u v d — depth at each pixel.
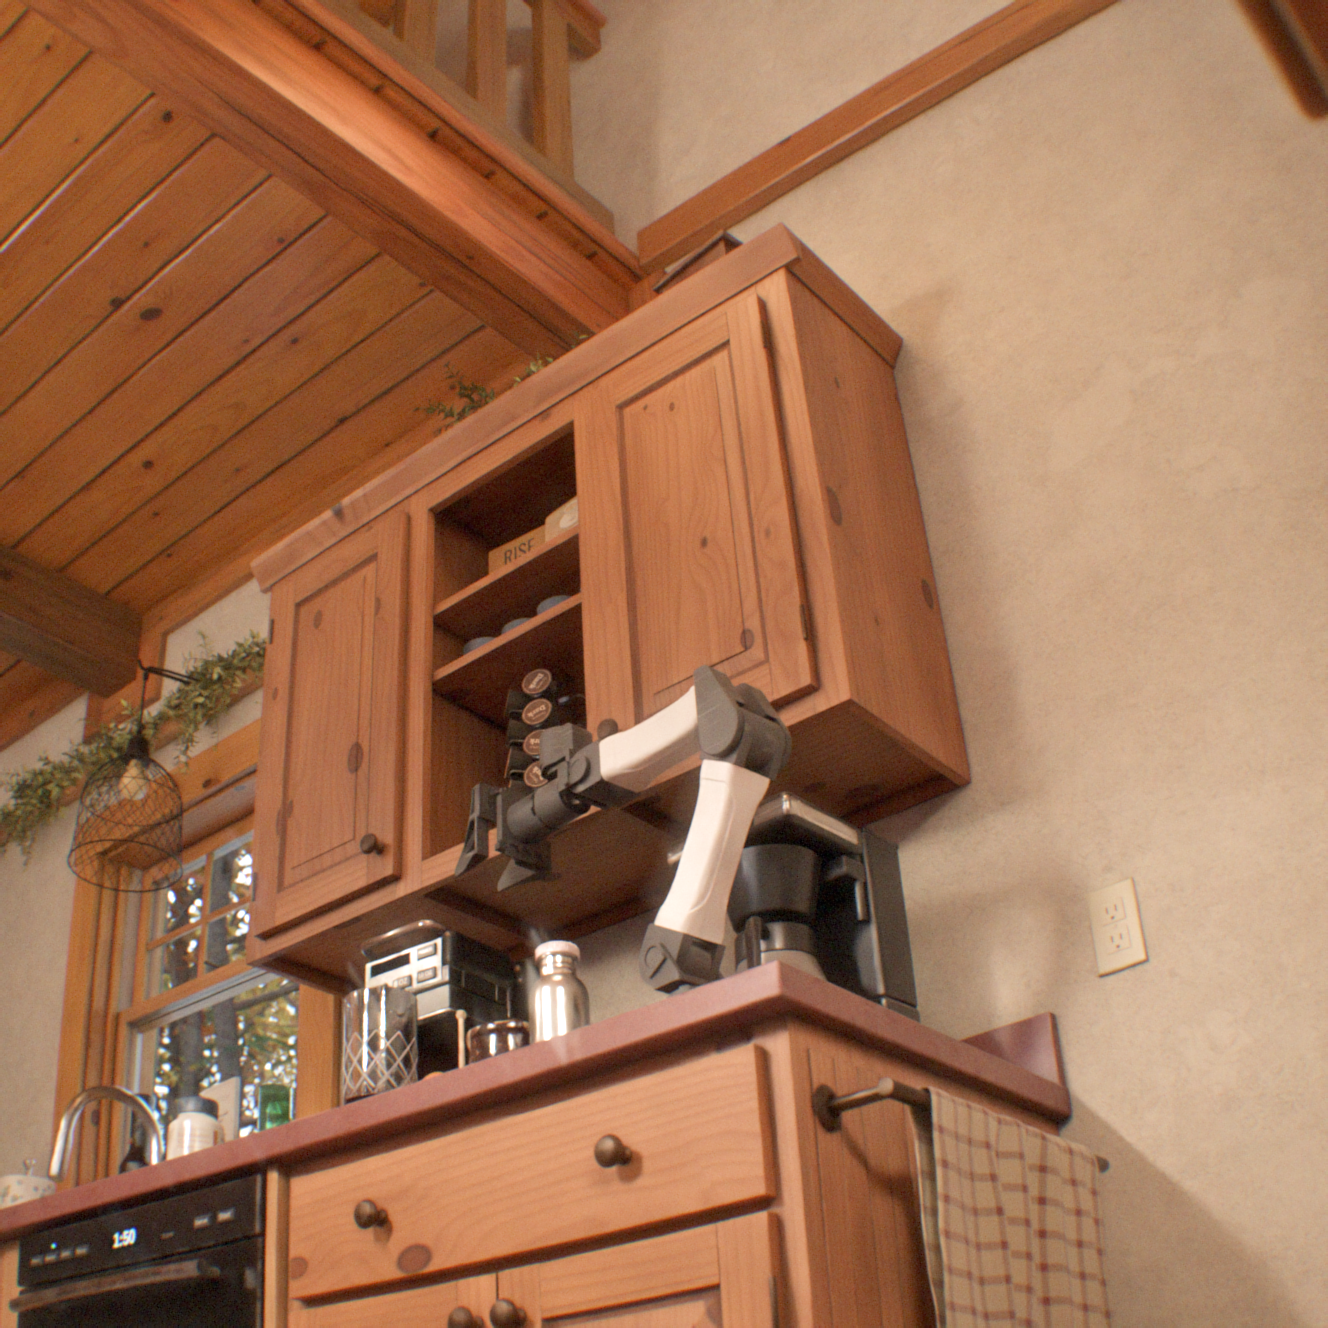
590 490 2.479
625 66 3.525
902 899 2.065
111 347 3.192
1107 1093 1.911
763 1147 1.480
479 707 2.707
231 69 2.407
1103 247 2.400
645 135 3.358
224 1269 1.920
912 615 2.272
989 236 2.574
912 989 1.999
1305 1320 1.629
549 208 2.976
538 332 2.975
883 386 2.540
